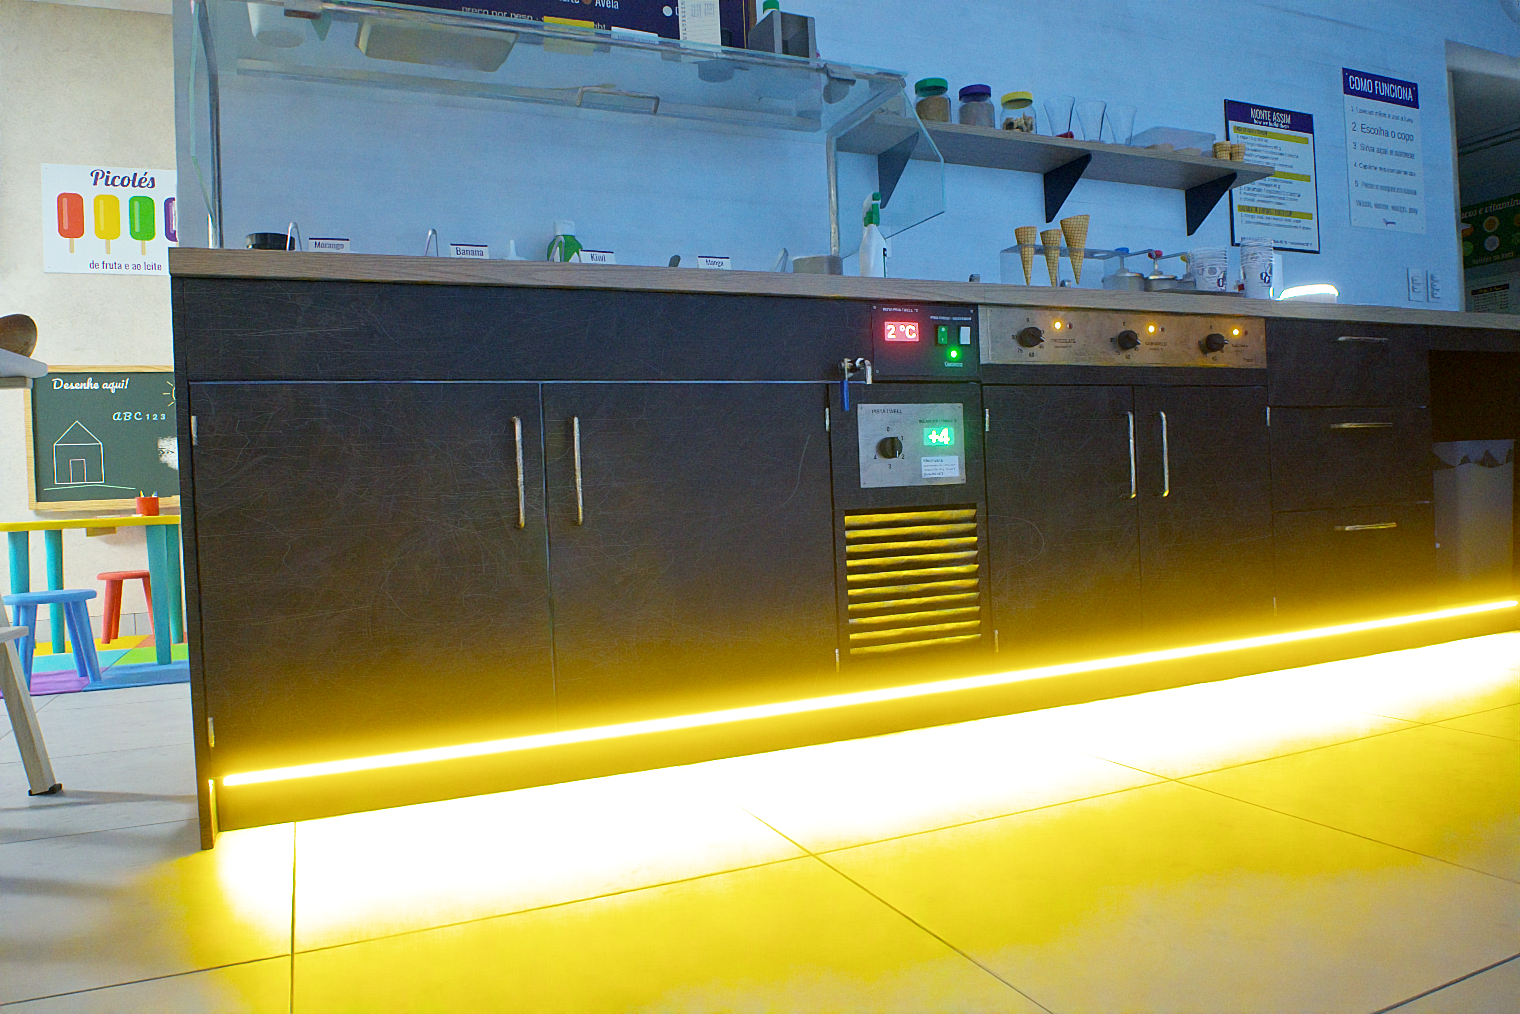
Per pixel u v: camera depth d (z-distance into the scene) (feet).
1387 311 8.491
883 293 6.544
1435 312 8.749
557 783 6.067
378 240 7.562
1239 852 4.449
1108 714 7.207
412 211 7.658
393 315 5.437
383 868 4.732
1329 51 11.668
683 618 6.078
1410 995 3.137
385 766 5.682
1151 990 3.284
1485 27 12.891
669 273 5.976
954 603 6.885
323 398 5.298
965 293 6.792
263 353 5.185
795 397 6.374
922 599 6.743
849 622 6.534
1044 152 9.322
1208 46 10.894
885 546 6.642
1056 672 7.495
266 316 5.190
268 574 5.190
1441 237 12.454
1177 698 7.606
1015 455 7.034
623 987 3.484
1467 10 12.742
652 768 6.298
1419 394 8.762
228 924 4.123
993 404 6.964
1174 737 6.480
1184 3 10.762
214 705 5.087
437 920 4.111
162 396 14.517
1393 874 4.097
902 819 5.145
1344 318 8.273
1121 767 5.871
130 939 3.991
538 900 4.287
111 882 4.635
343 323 5.338
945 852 4.650
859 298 6.526
